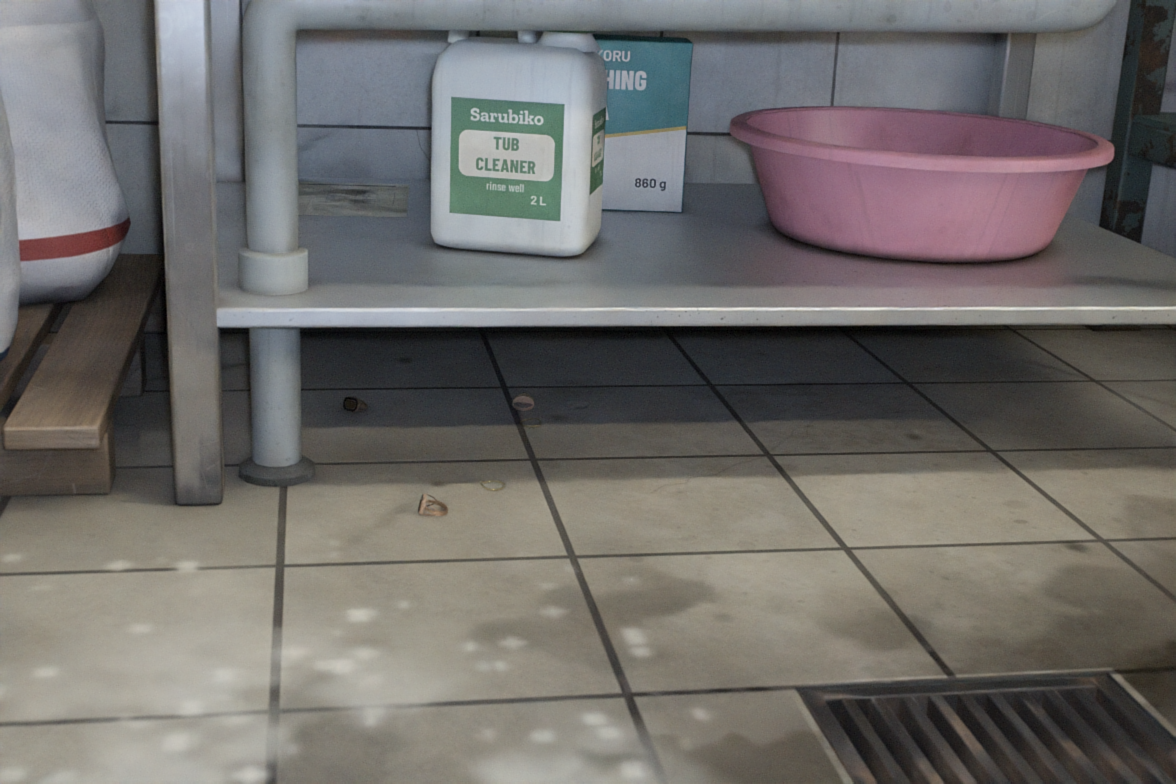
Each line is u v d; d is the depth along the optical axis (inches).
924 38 68.43
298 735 32.91
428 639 37.47
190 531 43.18
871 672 36.81
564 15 44.56
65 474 45.11
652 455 50.89
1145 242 73.26
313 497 46.03
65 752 31.87
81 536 42.52
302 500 45.76
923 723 34.69
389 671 35.82
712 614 39.50
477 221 51.45
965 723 35.68
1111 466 51.82
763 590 41.04
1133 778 32.81
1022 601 41.08
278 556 41.80
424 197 61.20
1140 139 66.63
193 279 42.97
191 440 44.33
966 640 38.69
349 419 53.09
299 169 65.39
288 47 43.68
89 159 54.23
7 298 46.50
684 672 36.41
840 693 35.84
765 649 37.73
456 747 32.72
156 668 35.48
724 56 67.11
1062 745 34.07
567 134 50.10
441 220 51.67
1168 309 48.66
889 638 38.61
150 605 38.60
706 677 36.21
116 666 35.49
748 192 65.56
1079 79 70.26
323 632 37.58
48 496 45.20
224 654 36.28
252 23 43.26
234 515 44.43
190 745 32.34
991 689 36.35
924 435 54.12
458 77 50.21
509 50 50.12
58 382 46.90
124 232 56.99
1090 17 47.35
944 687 36.34
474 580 40.86
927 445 53.09
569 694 35.14
